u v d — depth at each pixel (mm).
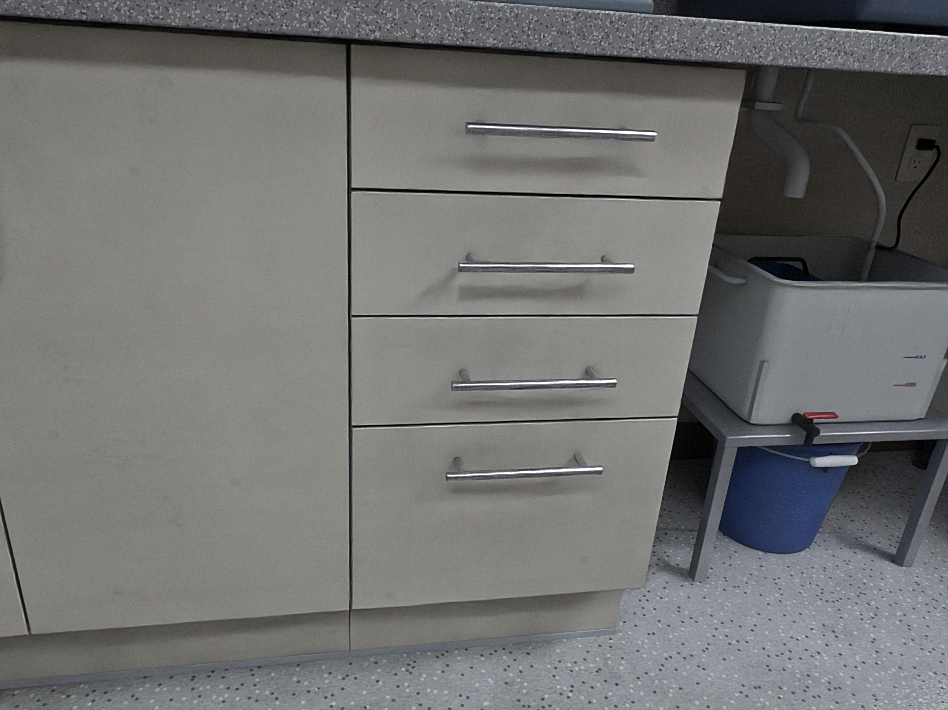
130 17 634
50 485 840
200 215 749
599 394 919
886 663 1165
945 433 1268
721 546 1417
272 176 745
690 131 802
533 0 907
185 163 726
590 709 1047
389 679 1074
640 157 804
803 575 1352
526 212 807
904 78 1433
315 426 869
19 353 774
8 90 675
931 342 1217
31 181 709
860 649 1189
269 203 755
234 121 718
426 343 850
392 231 790
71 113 691
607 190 813
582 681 1092
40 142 697
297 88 716
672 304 885
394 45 734
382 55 717
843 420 1257
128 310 775
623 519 1008
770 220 1507
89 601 913
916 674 1147
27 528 857
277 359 826
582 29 702
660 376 924
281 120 725
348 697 1040
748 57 740
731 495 1405
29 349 774
